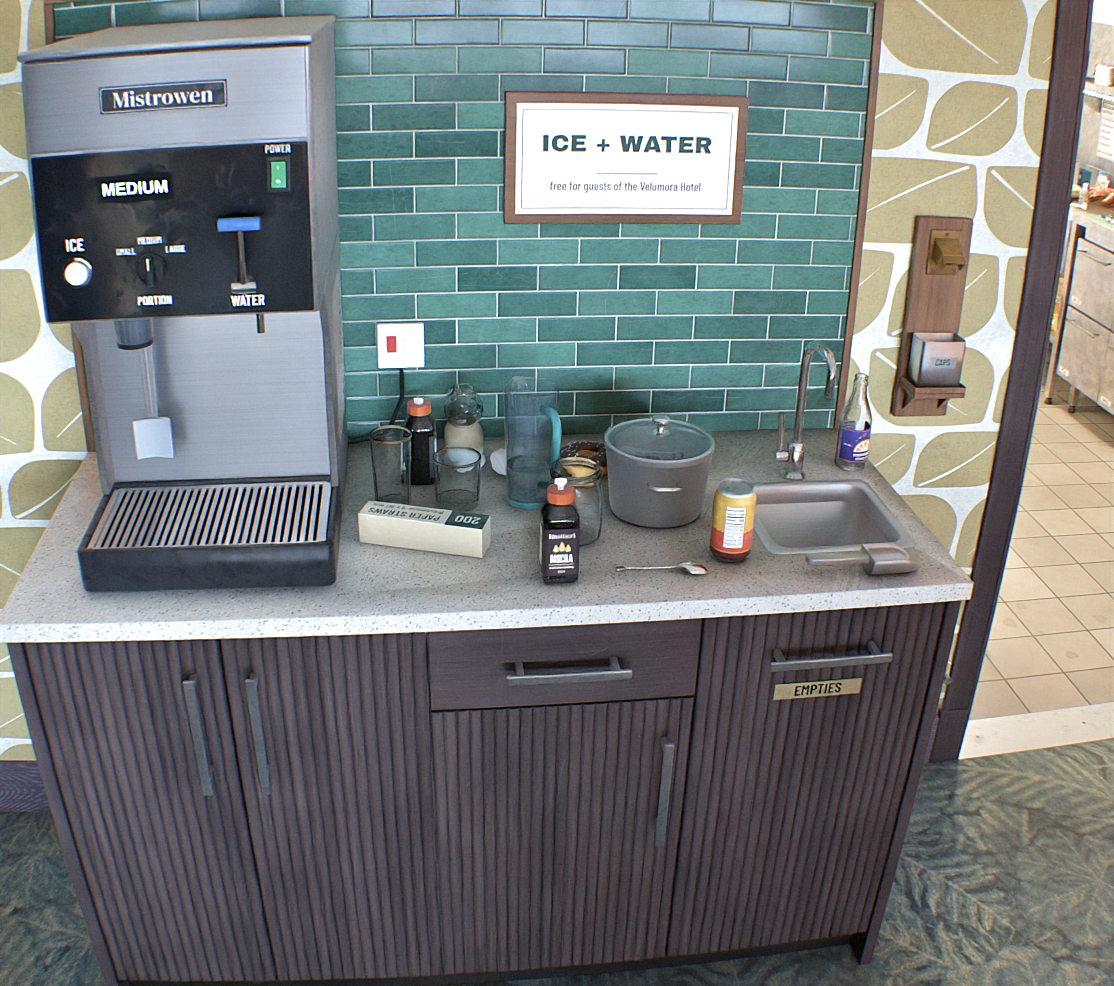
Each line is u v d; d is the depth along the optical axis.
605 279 2.144
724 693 1.826
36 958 2.092
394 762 1.801
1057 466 4.447
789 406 2.304
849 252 2.180
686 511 1.918
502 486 2.053
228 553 1.655
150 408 1.732
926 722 1.911
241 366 1.788
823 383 2.292
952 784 2.693
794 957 2.201
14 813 2.482
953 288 2.227
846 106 2.056
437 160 2.009
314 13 1.869
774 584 1.762
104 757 1.731
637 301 2.170
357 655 1.711
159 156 1.415
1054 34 2.041
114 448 1.815
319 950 1.967
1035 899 2.322
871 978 2.142
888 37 2.018
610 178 2.048
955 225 2.171
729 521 1.784
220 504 1.789
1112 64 5.072
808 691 1.844
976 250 2.222
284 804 1.813
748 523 1.791
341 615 1.653
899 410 2.328
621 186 2.057
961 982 2.119
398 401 2.184
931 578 1.785
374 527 1.833
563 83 1.978
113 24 1.823
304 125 1.427
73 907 2.234
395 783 1.820
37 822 2.463
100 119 1.383
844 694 1.860
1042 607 3.454
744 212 2.121
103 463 1.771
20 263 1.987
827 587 1.756
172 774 1.761
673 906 2.026
